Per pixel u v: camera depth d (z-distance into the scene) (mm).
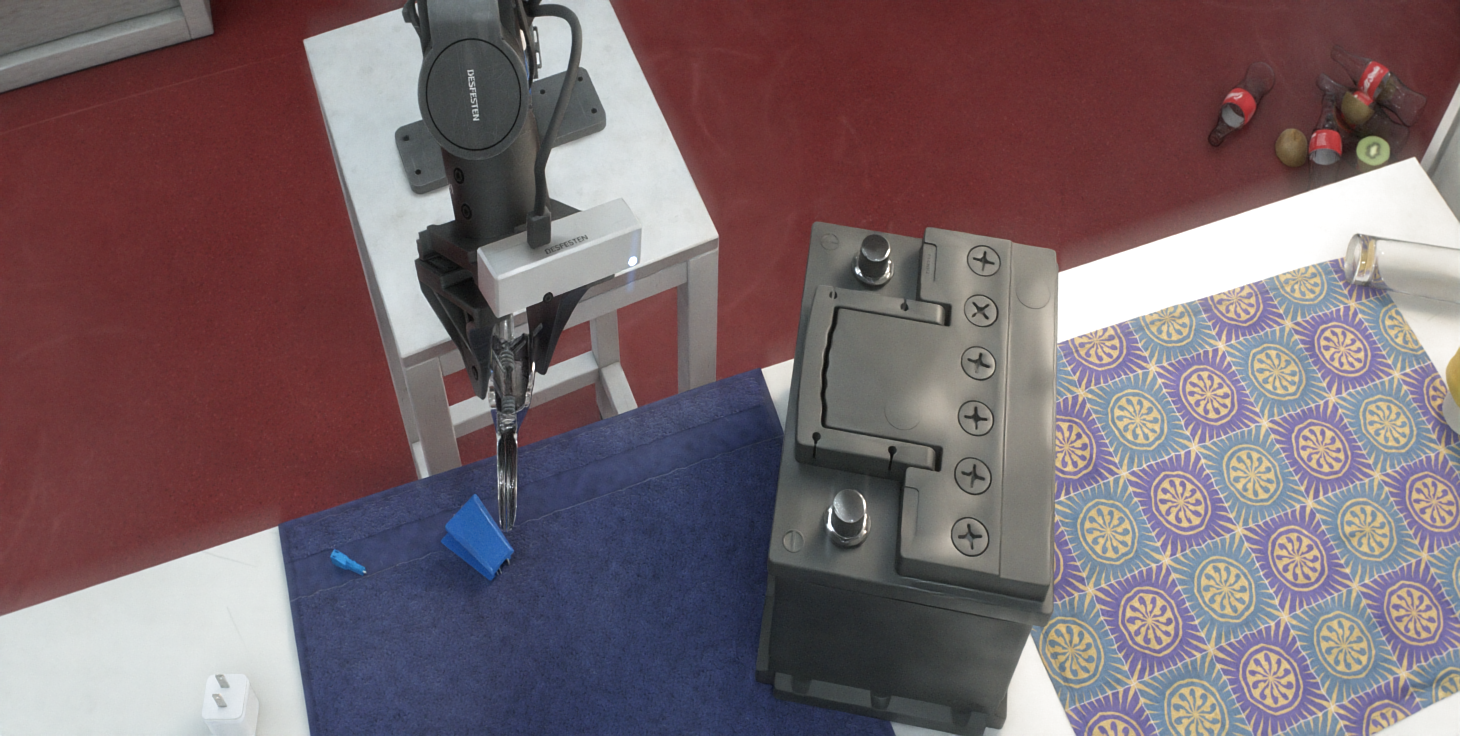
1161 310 1232
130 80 2404
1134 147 2357
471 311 771
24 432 2045
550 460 1144
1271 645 1074
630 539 1109
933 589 899
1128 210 2287
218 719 997
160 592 1085
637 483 1134
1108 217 2279
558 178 1324
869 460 928
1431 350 1218
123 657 1057
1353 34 2503
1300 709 1048
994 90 2419
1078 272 1255
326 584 1086
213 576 1092
